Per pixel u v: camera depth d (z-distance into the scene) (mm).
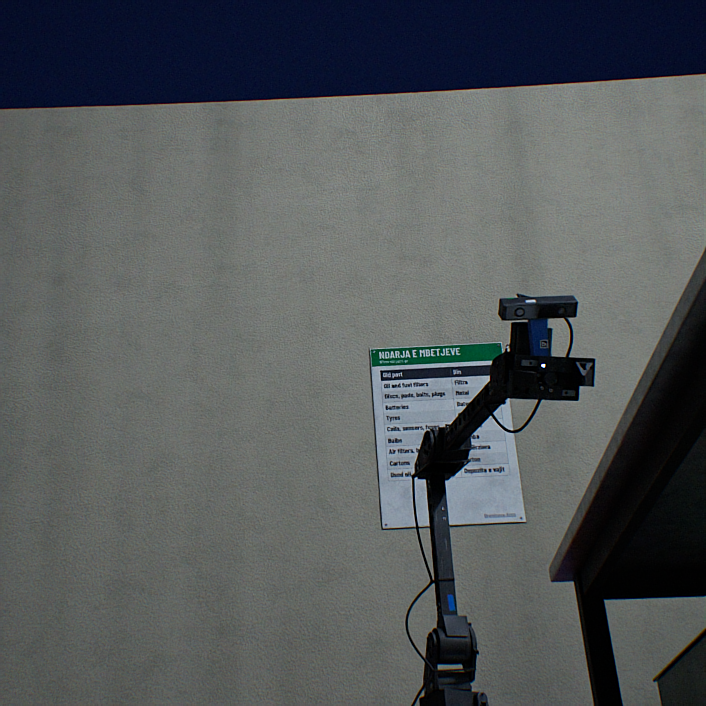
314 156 4011
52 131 4073
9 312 3736
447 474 2408
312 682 3177
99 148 4038
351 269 3794
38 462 3492
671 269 3775
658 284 3749
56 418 3558
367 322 3700
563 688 3163
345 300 3740
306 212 3903
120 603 3288
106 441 3520
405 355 3637
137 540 3372
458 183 3949
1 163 4011
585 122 4059
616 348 3643
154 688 3178
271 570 3323
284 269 3798
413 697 3155
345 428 3527
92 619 3269
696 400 1168
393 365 3621
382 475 3449
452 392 3574
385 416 3539
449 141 4032
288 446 3502
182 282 3780
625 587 1780
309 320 3707
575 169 3967
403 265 3799
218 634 3242
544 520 3382
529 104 4101
